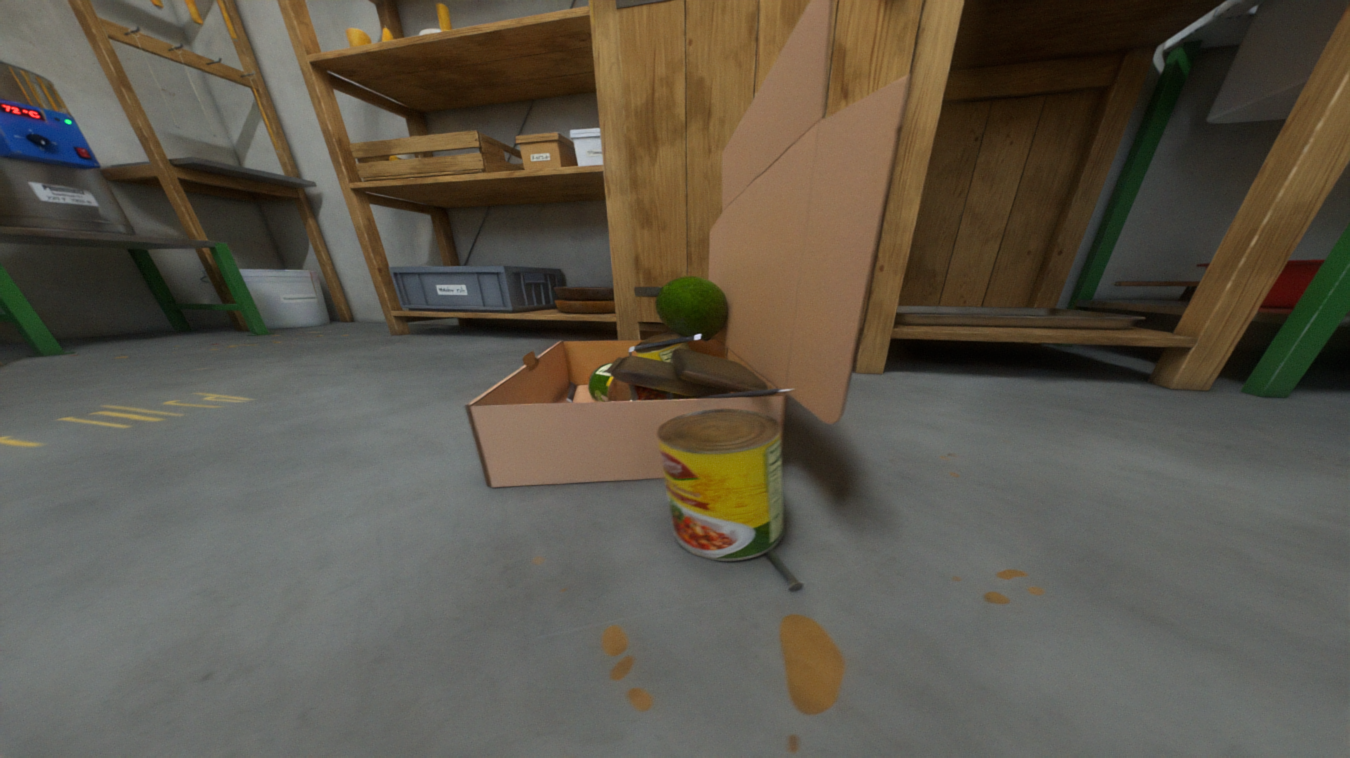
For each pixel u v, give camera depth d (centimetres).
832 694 16.6
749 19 56.1
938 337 69.2
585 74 102.4
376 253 117.1
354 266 157.7
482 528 27.8
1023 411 53.1
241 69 134.5
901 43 53.4
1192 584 22.7
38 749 14.6
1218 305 58.3
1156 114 85.0
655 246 72.4
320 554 25.1
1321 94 48.9
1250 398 59.2
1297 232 53.2
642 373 35.9
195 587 22.4
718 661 18.1
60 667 17.7
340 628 19.7
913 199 61.7
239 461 38.0
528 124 120.2
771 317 35.8
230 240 149.9
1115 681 17.2
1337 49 47.9
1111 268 101.5
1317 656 18.3
